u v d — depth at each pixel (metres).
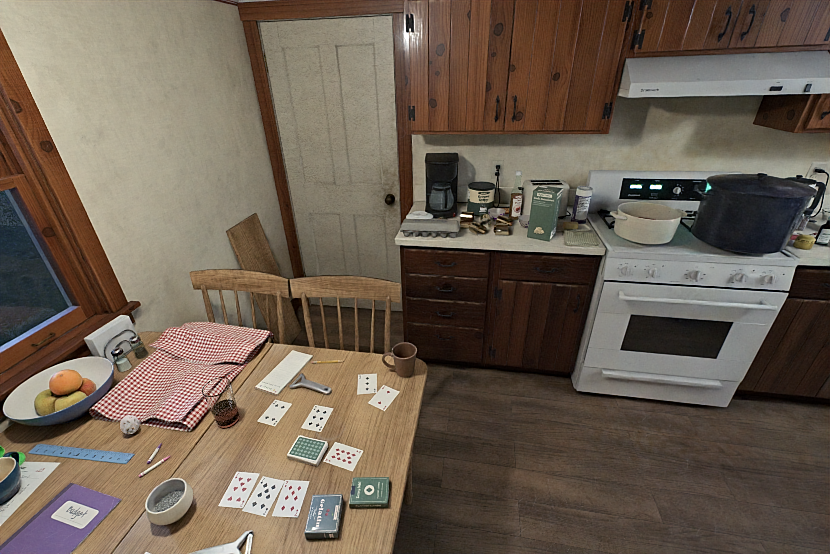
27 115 1.170
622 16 1.607
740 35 1.571
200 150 1.910
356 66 2.191
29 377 1.194
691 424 1.984
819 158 1.996
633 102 2.021
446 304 2.104
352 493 0.921
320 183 2.569
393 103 2.239
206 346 1.403
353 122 2.344
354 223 2.668
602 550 1.484
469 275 1.991
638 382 2.036
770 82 1.534
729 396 1.977
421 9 1.720
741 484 1.701
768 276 1.654
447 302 2.096
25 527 0.889
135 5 1.519
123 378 1.320
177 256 1.805
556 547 1.497
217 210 2.061
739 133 2.005
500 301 2.033
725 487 1.691
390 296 1.567
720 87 1.570
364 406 1.180
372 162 2.443
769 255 1.678
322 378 1.292
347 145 2.419
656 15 1.586
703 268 1.709
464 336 2.187
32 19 1.184
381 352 2.549
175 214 1.778
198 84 1.871
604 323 1.896
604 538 1.521
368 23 2.068
